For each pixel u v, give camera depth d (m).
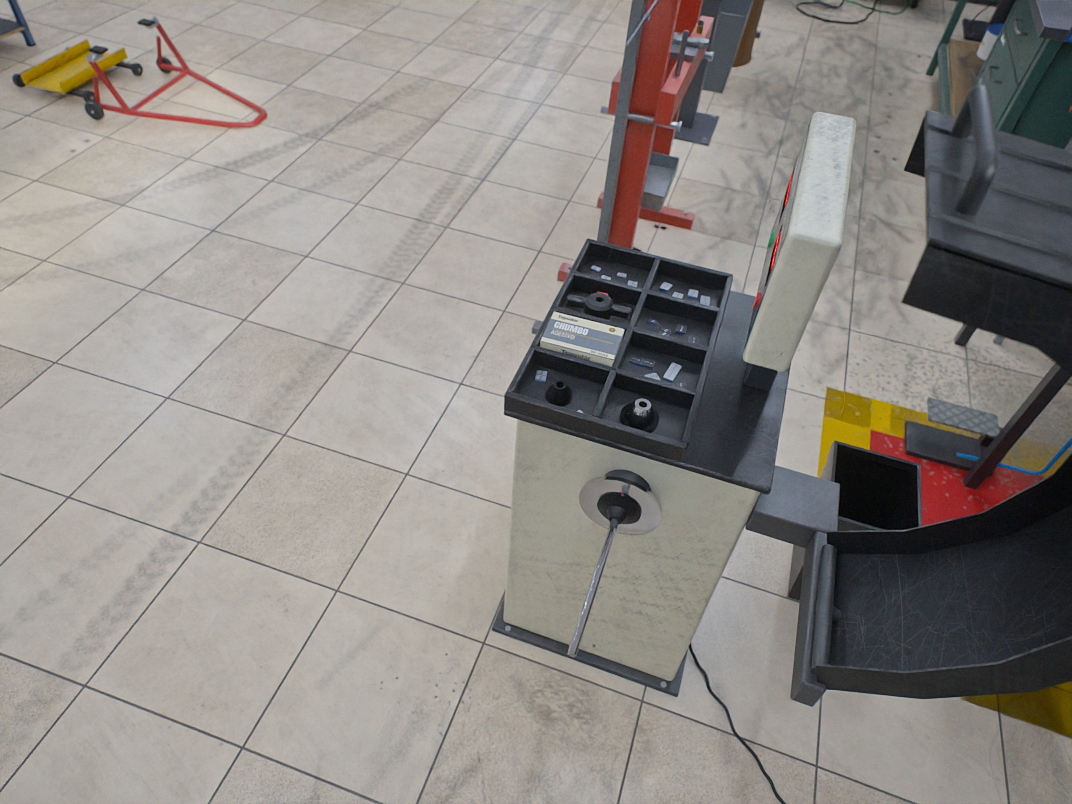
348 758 1.677
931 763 1.756
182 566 1.971
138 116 3.538
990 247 0.602
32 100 3.563
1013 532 1.092
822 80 4.323
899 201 3.465
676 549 1.442
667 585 1.536
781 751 1.748
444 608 1.934
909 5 5.229
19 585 1.911
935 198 0.640
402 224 3.096
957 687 0.989
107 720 1.704
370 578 1.979
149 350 2.503
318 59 4.091
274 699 1.754
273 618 1.888
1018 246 0.610
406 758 1.684
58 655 1.796
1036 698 1.881
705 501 1.318
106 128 3.444
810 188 1.064
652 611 1.623
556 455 1.367
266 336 2.585
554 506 1.478
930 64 4.403
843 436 2.438
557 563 1.618
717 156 3.654
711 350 1.397
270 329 2.611
